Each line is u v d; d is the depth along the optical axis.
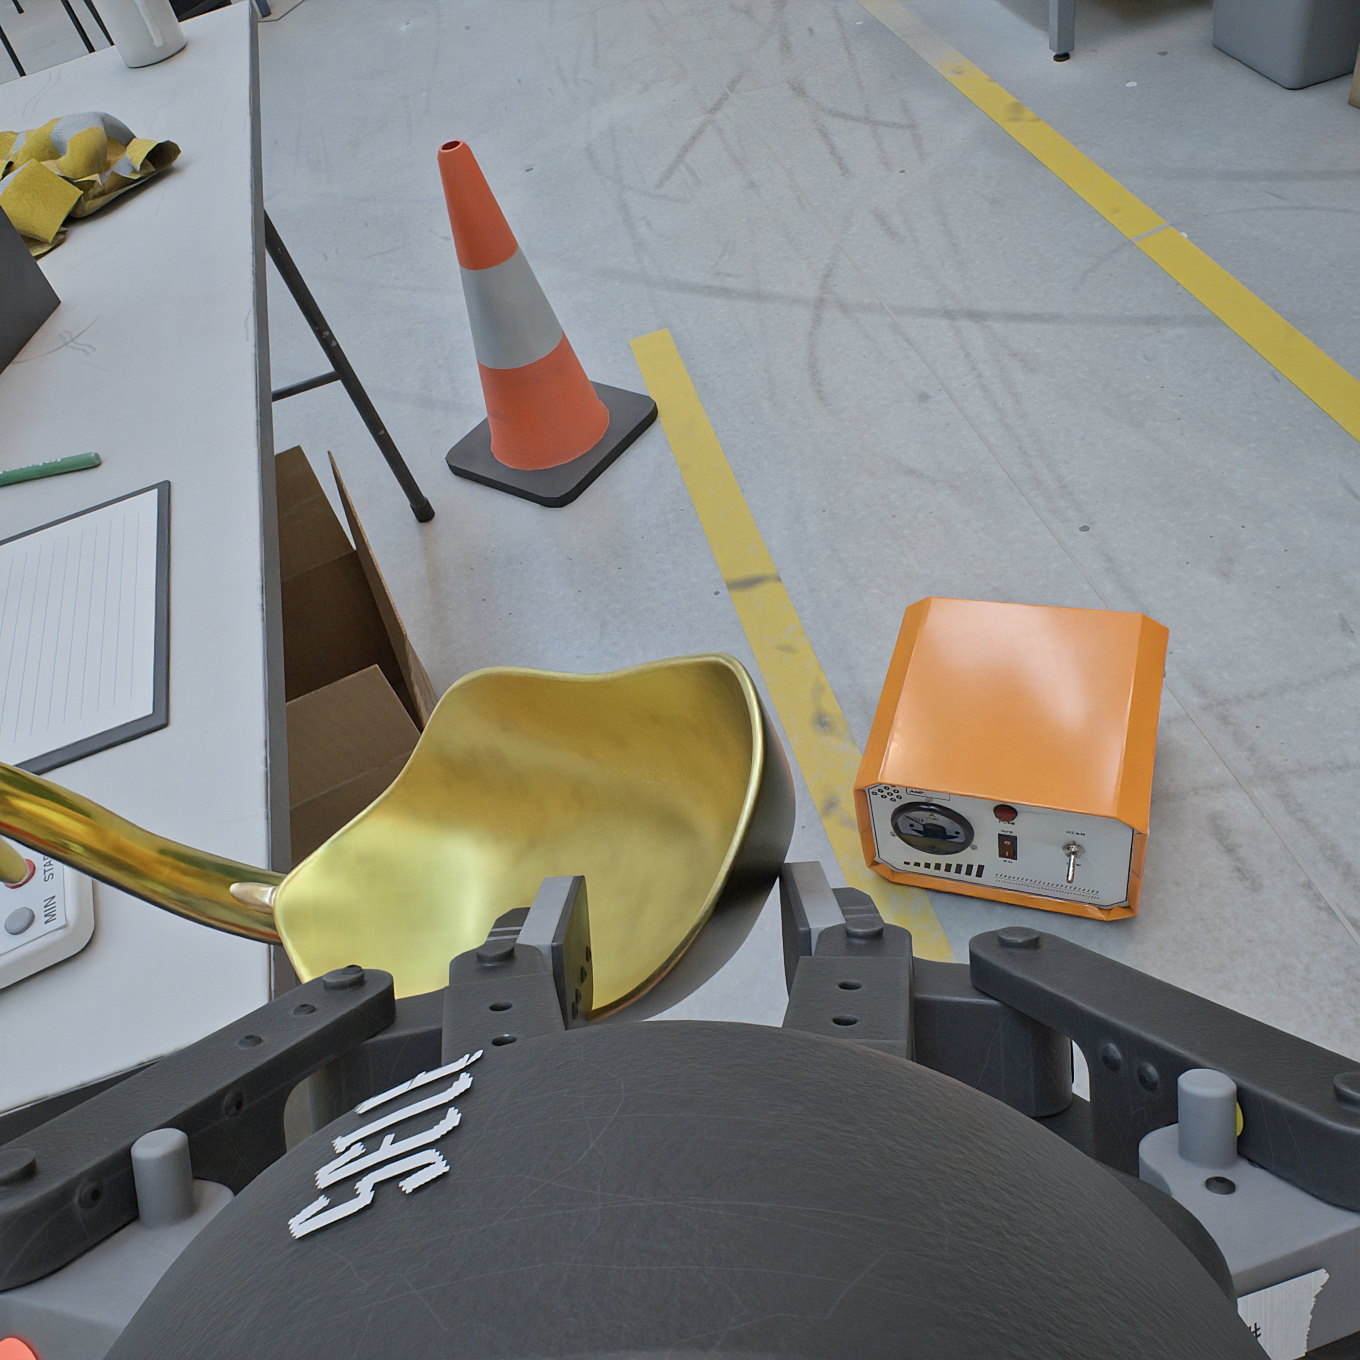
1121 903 1.199
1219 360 1.775
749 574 1.682
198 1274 0.057
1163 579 1.510
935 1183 0.053
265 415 0.826
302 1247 0.052
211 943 0.514
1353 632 1.393
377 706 1.183
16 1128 0.487
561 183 2.679
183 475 0.778
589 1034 0.065
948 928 1.249
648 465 1.908
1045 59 2.575
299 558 1.498
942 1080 0.065
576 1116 0.056
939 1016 0.146
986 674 1.226
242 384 0.843
